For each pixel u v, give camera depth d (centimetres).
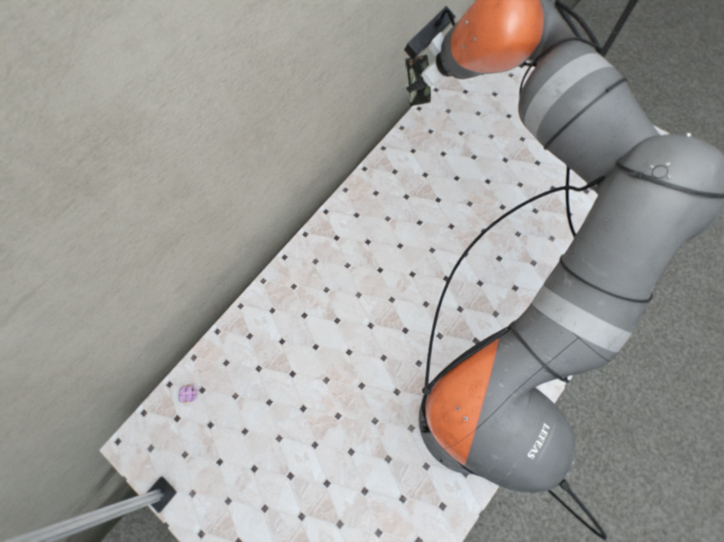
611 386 172.1
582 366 55.7
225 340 111.3
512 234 114.6
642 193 46.6
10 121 53.0
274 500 98.1
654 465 161.9
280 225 124.6
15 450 92.8
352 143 128.5
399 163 124.5
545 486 58.9
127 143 67.9
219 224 100.7
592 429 167.5
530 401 60.4
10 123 53.2
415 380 104.3
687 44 223.2
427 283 112.0
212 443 103.2
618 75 56.5
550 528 157.9
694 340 175.3
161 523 168.7
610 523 156.9
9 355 75.5
